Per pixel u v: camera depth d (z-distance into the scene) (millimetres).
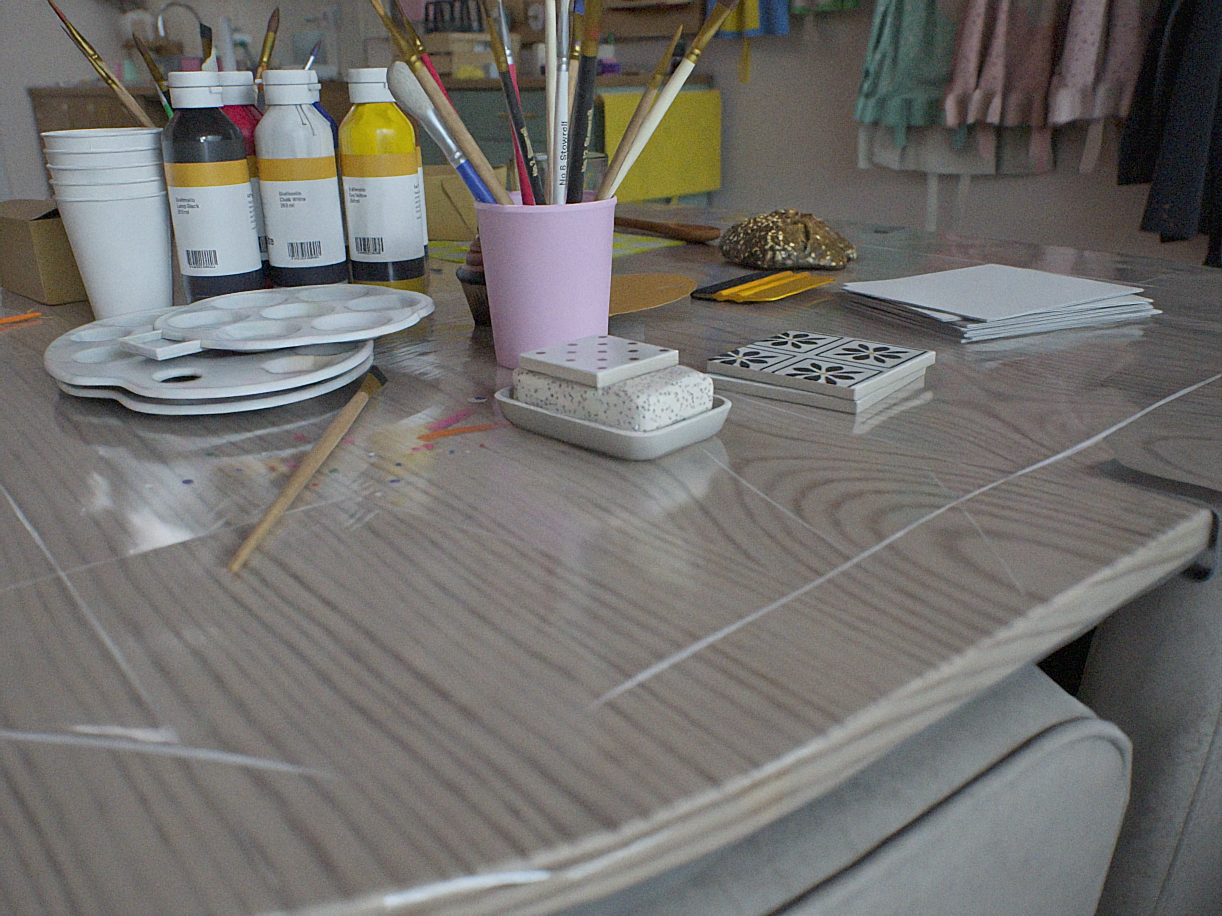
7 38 5853
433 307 628
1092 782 353
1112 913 510
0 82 5884
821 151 2698
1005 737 321
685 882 259
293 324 588
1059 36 2102
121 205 682
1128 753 370
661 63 511
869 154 2493
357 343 580
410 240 744
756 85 2804
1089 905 397
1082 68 2003
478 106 3021
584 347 484
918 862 287
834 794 290
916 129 2408
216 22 5256
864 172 2615
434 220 1042
